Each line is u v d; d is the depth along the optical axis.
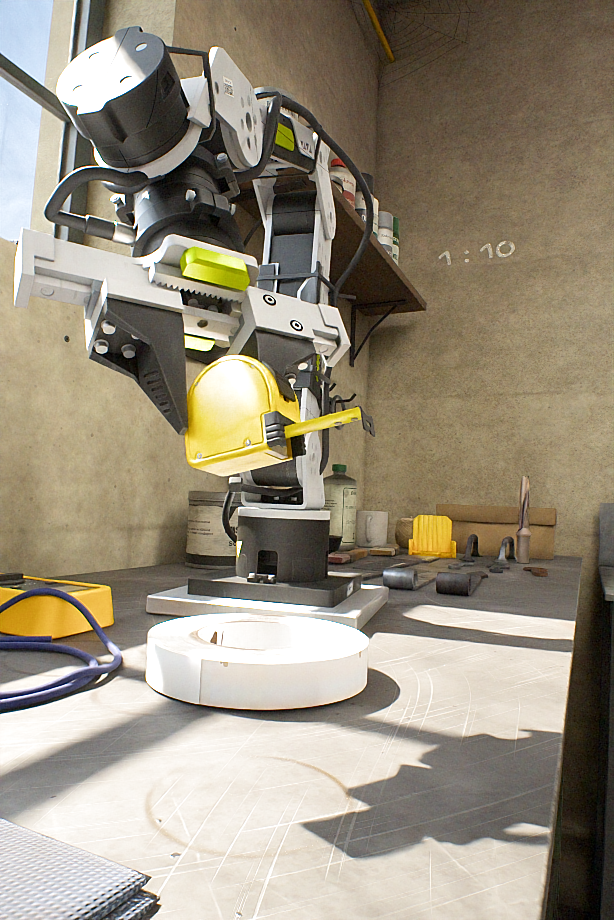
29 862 0.157
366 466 1.819
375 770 0.241
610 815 0.952
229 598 0.547
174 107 0.314
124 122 0.298
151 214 0.327
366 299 1.653
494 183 1.719
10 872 0.152
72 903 0.142
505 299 1.681
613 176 1.582
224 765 0.239
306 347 0.332
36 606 0.431
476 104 1.760
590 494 1.548
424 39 1.848
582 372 1.580
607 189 1.587
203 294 0.322
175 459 0.989
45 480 0.751
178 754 0.247
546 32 1.687
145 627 0.486
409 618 0.579
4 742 0.249
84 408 0.808
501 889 0.166
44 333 0.746
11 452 0.705
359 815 0.205
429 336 1.767
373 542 1.515
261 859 0.176
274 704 0.302
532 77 1.695
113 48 0.310
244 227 1.175
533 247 1.659
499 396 1.667
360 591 0.629
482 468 1.672
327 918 0.151
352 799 0.216
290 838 0.188
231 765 0.240
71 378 0.787
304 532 0.571
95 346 0.291
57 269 0.281
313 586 0.544
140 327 0.278
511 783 0.233
